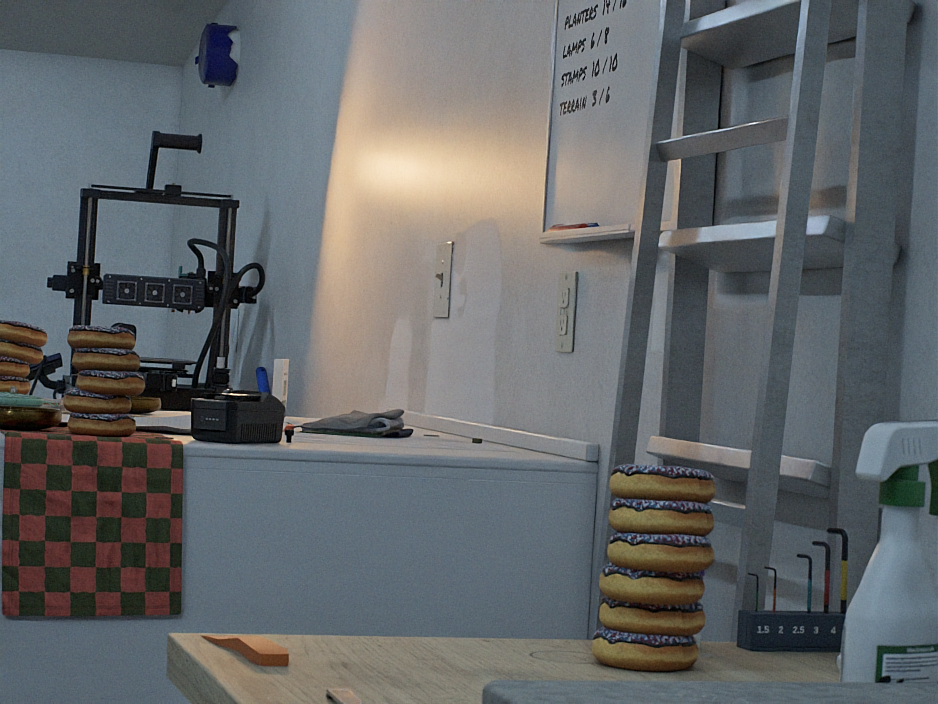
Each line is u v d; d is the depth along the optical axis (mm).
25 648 2568
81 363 2660
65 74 6345
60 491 2569
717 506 2096
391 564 2706
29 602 2561
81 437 2588
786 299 2003
